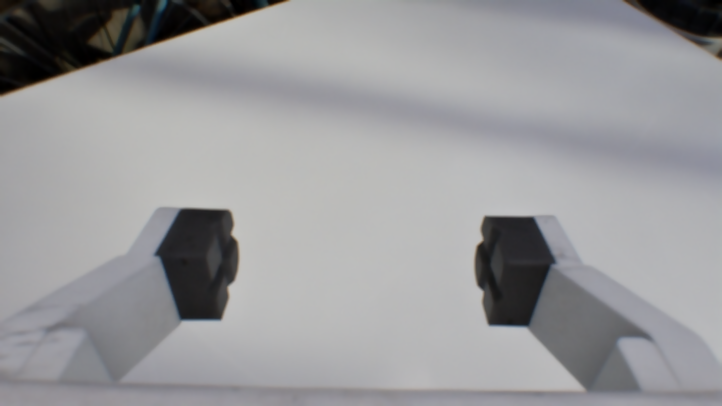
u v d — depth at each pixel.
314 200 0.394
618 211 0.418
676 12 0.974
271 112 0.450
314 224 0.380
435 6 0.587
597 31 0.590
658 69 0.554
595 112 0.495
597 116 0.492
